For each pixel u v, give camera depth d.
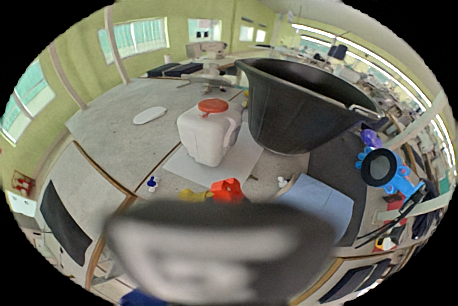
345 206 0.273
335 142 0.424
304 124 0.209
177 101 0.525
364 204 0.278
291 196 0.297
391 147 0.330
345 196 0.292
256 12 2.308
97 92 1.499
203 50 0.785
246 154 0.380
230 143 0.293
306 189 0.309
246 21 2.845
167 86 0.623
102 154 0.355
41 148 0.857
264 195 0.313
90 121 0.459
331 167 0.360
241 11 1.899
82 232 0.177
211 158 0.294
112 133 0.411
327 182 0.330
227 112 0.233
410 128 0.205
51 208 0.172
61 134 1.252
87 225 0.203
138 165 0.343
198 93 0.567
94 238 0.182
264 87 0.193
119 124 0.440
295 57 1.981
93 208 0.244
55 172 0.279
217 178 0.335
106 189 0.288
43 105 0.611
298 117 0.200
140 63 1.889
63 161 0.317
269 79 0.151
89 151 0.358
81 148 0.383
